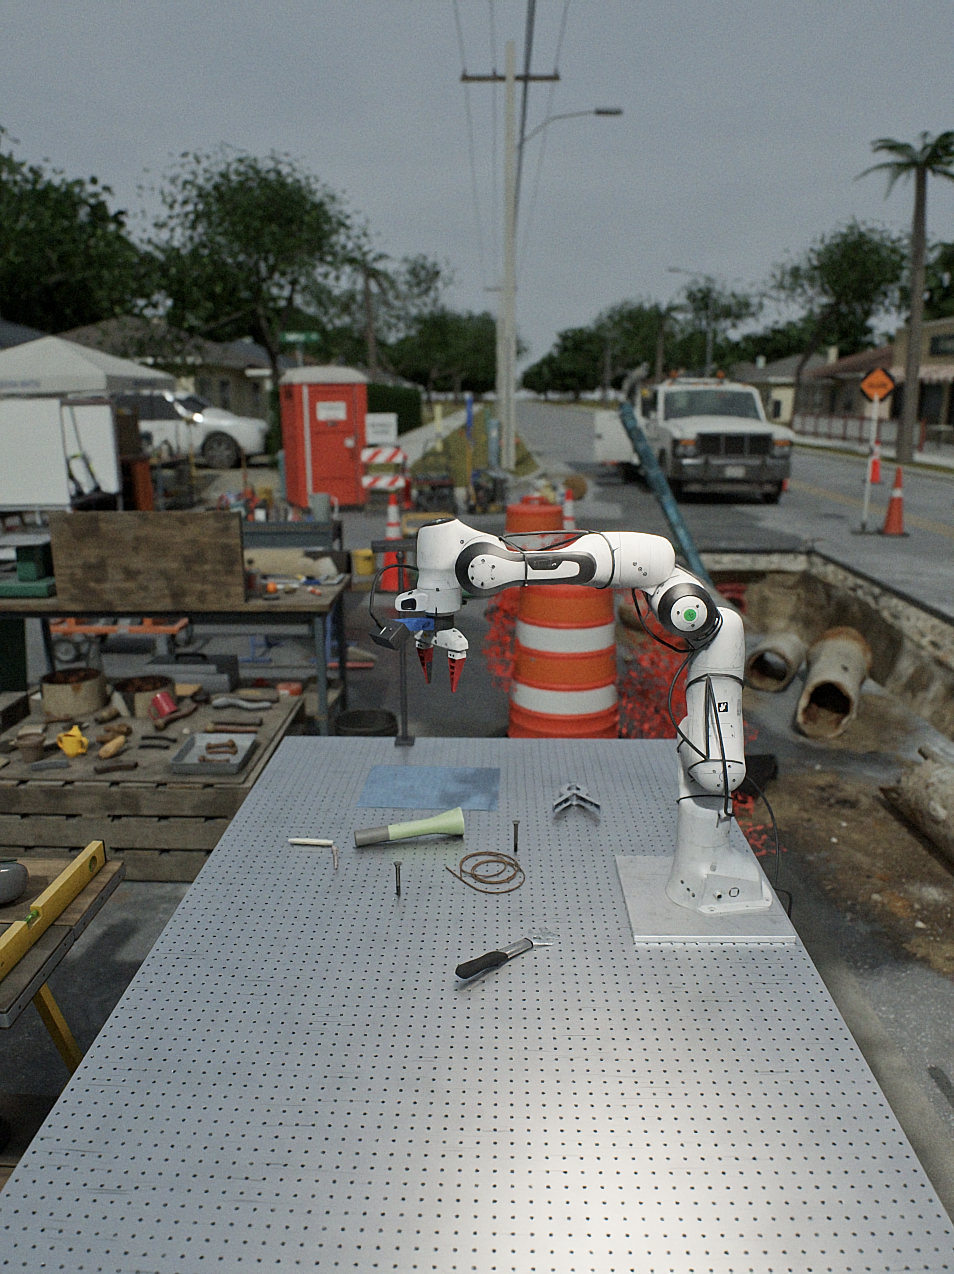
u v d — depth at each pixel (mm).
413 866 2059
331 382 13663
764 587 11131
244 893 1944
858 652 5450
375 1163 1244
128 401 18741
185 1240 1118
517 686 4496
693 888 1844
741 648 1733
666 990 1618
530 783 2501
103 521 4124
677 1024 1528
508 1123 1316
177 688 4602
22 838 3348
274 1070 1423
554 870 2040
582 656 4314
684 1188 1199
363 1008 1574
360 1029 1520
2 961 1570
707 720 1705
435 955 1727
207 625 4333
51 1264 1078
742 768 1714
